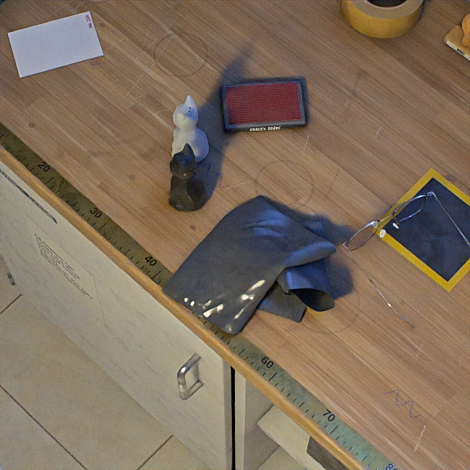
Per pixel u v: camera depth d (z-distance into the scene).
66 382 2.347
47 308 2.184
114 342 1.921
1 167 1.601
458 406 1.379
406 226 1.482
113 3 1.636
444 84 1.577
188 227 1.483
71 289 1.862
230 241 1.438
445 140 1.538
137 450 2.286
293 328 1.423
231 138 1.539
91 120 1.552
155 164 1.522
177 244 1.472
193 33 1.613
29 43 1.604
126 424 2.309
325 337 1.418
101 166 1.521
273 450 2.138
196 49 1.601
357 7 1.574
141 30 1.615
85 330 2.047
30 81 1.579
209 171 1.518
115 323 1.797
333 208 1.494
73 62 1.590
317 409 1.378
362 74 1.583
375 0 1.638
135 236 1.477
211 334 1.420
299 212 1.492
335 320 1.428
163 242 1.473
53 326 2.400
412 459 1.351
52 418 2.314
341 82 1.578
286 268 1.398
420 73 1.584
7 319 2.407
